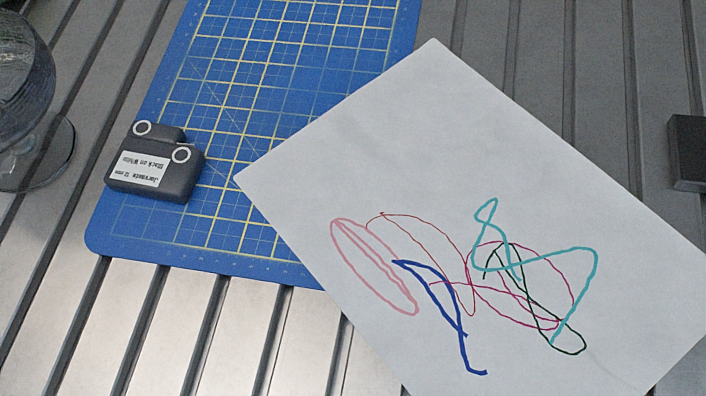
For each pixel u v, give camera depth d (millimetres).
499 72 489
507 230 418
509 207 427
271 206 444
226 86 508
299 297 410
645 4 509
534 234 414
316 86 498
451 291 400
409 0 537
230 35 538
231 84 509
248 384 384
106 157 486
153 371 394
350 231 428
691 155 420
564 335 378
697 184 410
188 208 452
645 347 370
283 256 424
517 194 431
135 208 456
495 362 374
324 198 443
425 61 500
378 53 509
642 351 369
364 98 485
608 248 404
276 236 432
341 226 430
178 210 452
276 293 413
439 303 397
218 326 405
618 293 388
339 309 402
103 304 422
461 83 486
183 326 408
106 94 521
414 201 436
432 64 499
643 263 396
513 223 420
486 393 366
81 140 498
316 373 383
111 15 576
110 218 454
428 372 376
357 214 434
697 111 463
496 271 404
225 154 473
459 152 454
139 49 546
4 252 451
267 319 404
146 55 539
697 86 469
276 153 468
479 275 404
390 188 442
